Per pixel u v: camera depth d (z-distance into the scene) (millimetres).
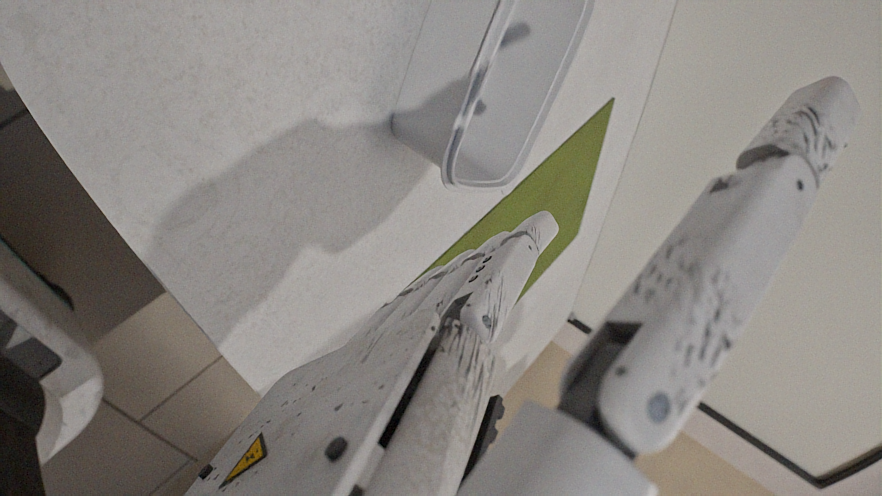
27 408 450
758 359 1000
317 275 359
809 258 776
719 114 749
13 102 641
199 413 1407
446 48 293
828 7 535
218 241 269
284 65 242
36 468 418
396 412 96
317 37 248
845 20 528
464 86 288
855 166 631
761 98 682
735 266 59
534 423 55
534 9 363
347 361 114
